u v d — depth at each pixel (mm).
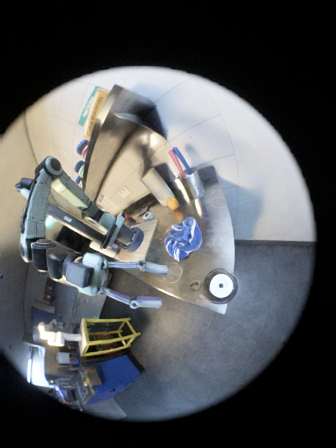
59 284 1675
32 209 75
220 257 178
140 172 480
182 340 546
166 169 398
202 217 275
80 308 1537
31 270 1117
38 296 1139
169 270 292
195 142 182
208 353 273
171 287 254
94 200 954
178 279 250
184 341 524
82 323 651
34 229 84
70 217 257
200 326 530
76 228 278
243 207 305
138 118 107
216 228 217
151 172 336
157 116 120
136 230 496
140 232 478
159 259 351
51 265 72
